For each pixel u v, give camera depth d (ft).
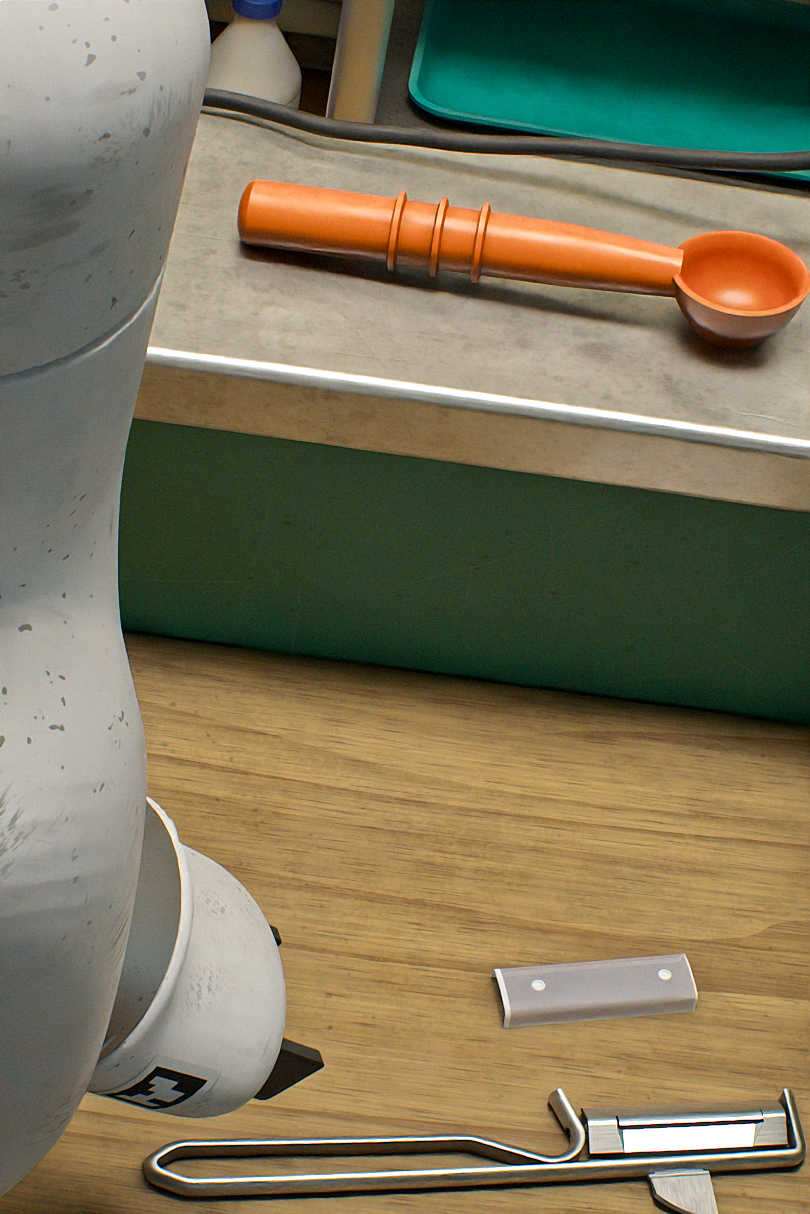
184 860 1.861
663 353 2.568
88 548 1.392
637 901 2.662
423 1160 2.415
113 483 1.389
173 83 1.145
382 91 6.445
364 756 2.752
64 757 1.340
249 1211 2.352
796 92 6.663
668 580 2.720
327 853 2.656
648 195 2.746
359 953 2.574
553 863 2.684
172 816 2.664
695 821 2.746
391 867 2.654
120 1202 2.341
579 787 2.759
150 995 1.813
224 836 2.654
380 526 2.692
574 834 2.714
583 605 2.759
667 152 2.664
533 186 2.730
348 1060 2.484
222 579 2.771
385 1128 2.435
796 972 2.623
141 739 1.424
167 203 1.214
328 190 2.566
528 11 6.762
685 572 2.709
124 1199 2.344
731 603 2.739
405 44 6.604
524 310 2.586
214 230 2.613
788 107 6.609
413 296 2.579
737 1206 2.419
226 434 2.609
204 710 2.768
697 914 2.660
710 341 2.579
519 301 2.595
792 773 2.810
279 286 2.565
